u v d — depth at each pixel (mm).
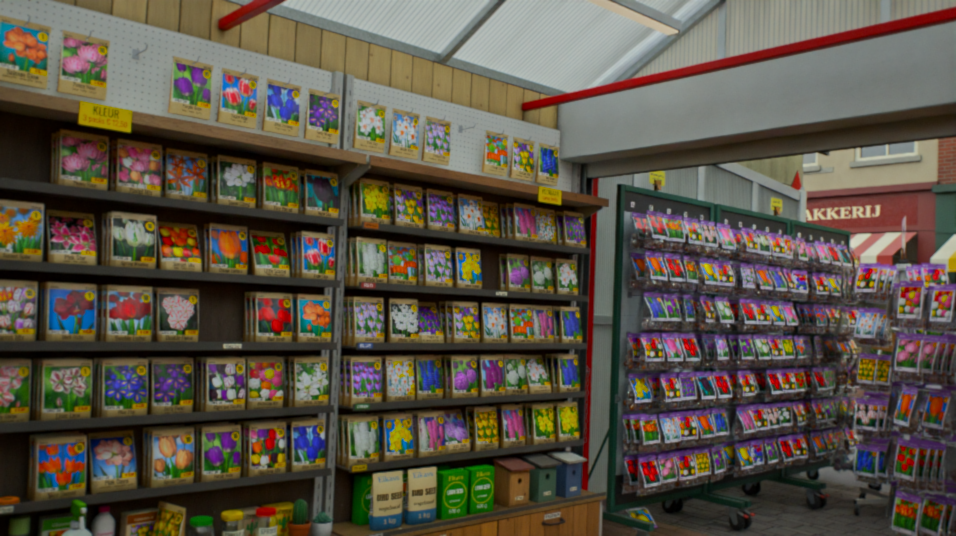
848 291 6063
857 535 4958
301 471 3204
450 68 3950
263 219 3237
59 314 2651
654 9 3683
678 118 3862
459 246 3944
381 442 3541
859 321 5479
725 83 3687
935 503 4217
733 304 5285
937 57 3030
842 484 6502
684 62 4241
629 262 4675
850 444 6080
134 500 2922
